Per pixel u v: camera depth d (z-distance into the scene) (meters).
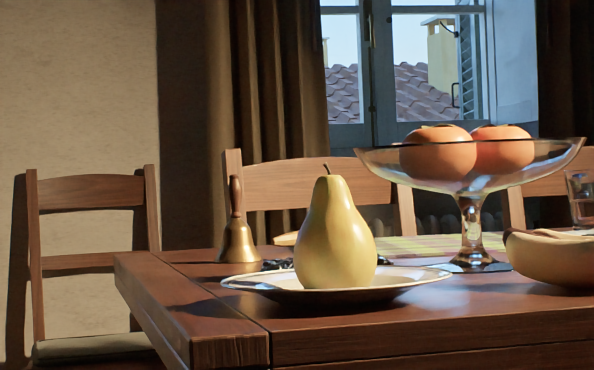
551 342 0.744
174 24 3.126
